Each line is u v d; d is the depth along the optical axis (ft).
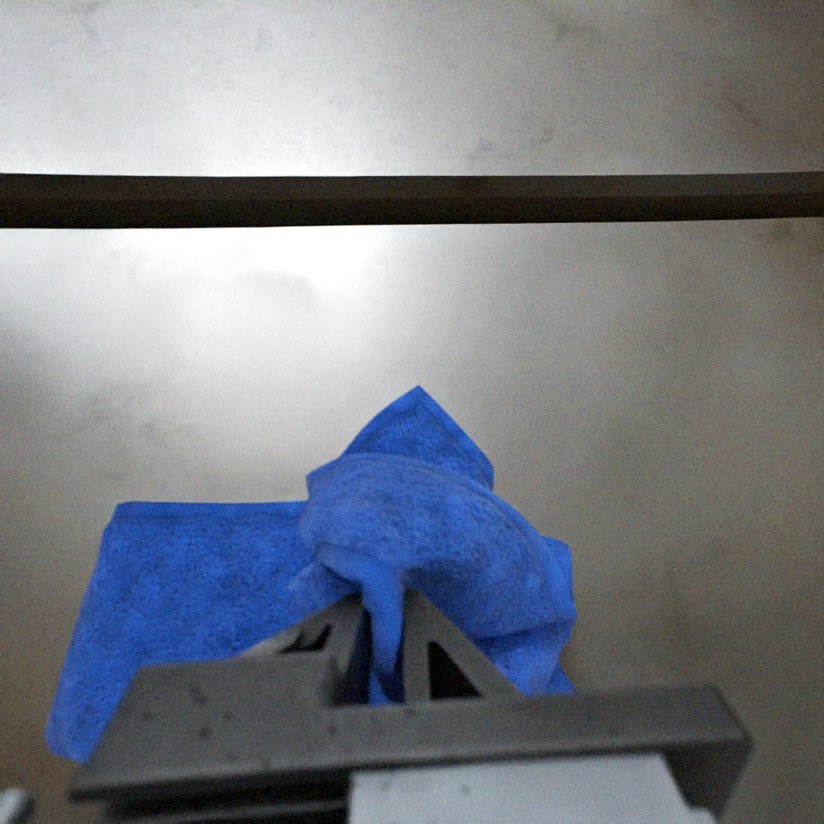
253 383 0.668
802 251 0.835
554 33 0.927
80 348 0.659
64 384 0.642
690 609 0.632
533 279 0.765
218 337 0.684
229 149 0.769
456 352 0.712
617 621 0.618
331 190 0.804
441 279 0.748
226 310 0.698
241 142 0.776
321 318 0.708
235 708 0.209
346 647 0.281
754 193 0.916
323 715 0.204
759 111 0.912
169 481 0.617
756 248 0.828
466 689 0.313
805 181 0.900
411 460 0.511
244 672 0.225
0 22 0.800
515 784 0.184
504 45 0.904
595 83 0.896
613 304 0.765
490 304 0.743
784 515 0.684
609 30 0.944
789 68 0.955
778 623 0.637
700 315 0.775
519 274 0.765
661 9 0.976
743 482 0.694
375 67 0.855
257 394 0.664
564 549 0.591
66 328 0.666
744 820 0.565
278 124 0.795
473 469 0.577
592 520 0.655
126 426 0.633
